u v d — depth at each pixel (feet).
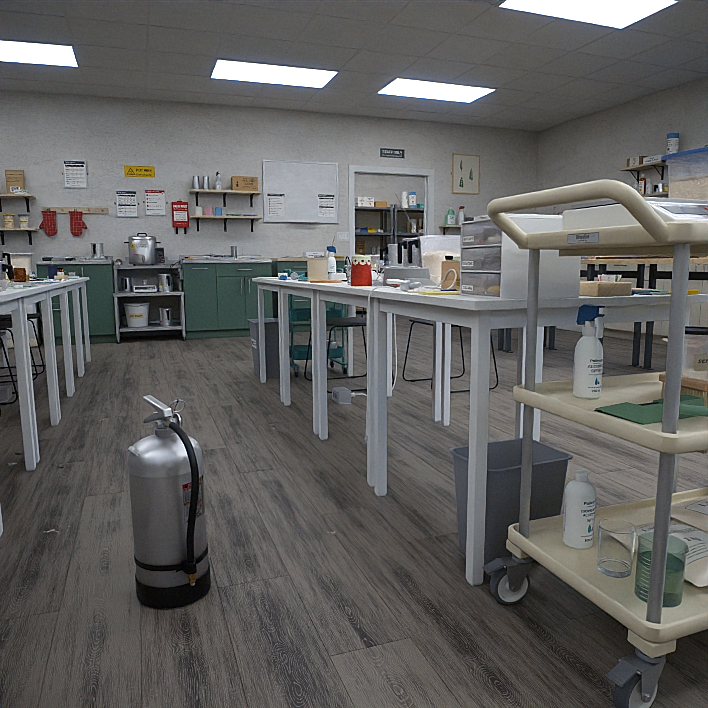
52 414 10.230
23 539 5.937
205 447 9.001
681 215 3.439
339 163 25.326
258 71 19.288
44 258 20.486
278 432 9.796
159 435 4.735
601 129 24.530
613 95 22.273
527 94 22.220
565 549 4.514
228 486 7.400
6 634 4.372
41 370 15.804
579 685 3.818
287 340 11.482
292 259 23.771
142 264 23.149
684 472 7.738
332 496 7.064
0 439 9.432
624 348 19.196
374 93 22.034
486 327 4.739
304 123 24.593
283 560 5.525
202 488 4.858
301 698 3.733
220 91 21.612
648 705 3.534
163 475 4.557
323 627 4.486
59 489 7.297
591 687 3.796
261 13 14.880
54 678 3.900
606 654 4.123
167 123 22.808
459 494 5.561
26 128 21.208
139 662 4.075
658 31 16.004
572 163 26.319
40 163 21.518
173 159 23.061
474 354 4.795
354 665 4.049
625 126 23.302
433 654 4.158
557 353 18.216
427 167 26.719
